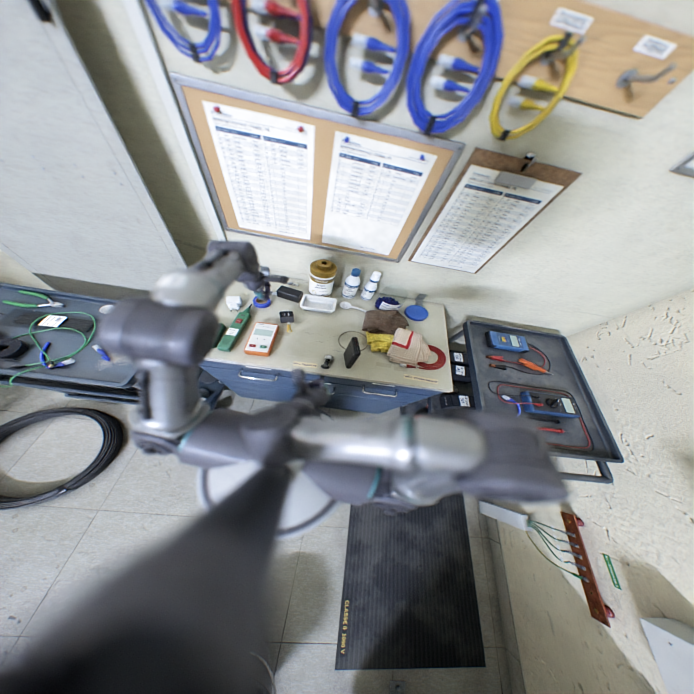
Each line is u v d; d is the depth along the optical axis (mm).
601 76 362
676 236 600
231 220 678
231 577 61
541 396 780
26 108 418
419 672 937
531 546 1024
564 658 826
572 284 792
